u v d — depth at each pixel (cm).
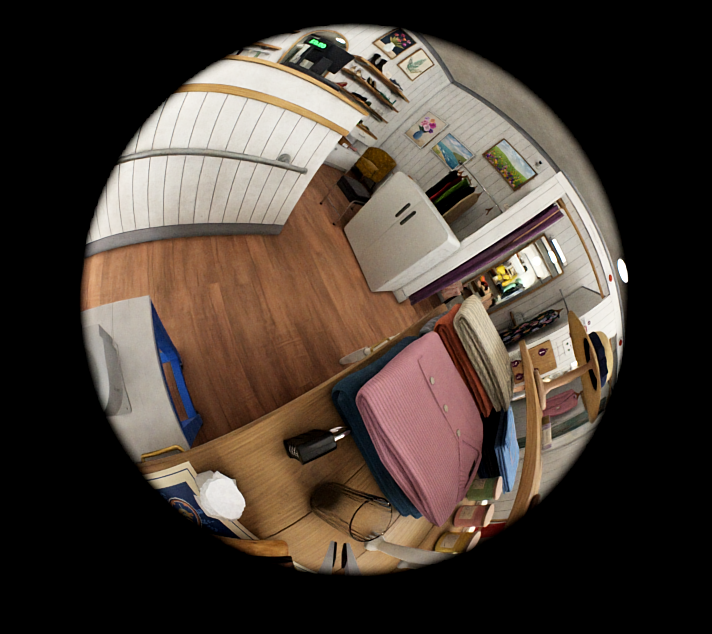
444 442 24.4
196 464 12.6
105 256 45.8
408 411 23.6
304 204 182.9
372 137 247.8
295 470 19.6
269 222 124.3
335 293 153.0
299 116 64.2
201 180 67.2
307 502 17.5
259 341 97.9
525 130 137.1
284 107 55.4
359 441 25.6
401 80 173.4
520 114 114.2
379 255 173.0
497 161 190.7
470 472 24.5
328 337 129.2
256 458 17.7
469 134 204.2
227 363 81.6
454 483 20.9
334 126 76.0
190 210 77.6
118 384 13.6
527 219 111.8
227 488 11.9
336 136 84.1
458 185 208.4
